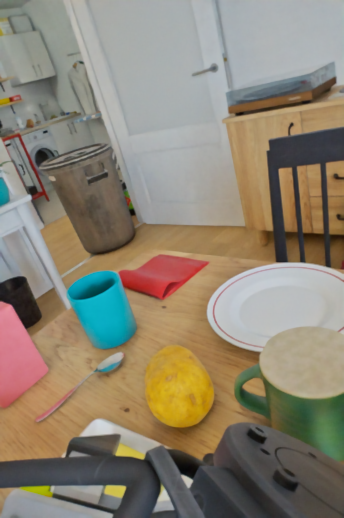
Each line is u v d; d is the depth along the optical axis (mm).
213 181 2537
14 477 88
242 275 601
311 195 1854
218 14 2069
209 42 2049
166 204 2891
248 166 1981
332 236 2154
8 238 2294
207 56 2096
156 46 2259
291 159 908
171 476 73
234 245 2384
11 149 5023
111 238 2757
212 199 2623
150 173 2831
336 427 305
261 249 2243
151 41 2261
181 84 2297
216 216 2669
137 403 447
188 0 2011
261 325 501
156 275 701
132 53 2379
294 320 493
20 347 505
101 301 513
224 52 2067
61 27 5226
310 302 516
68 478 83
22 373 511
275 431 117
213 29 2000
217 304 552
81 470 82
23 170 5092
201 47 2093
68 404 476
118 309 533
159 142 2611
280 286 568
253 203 2085
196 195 2687
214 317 524
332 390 289
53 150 5439
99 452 207
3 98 5455
